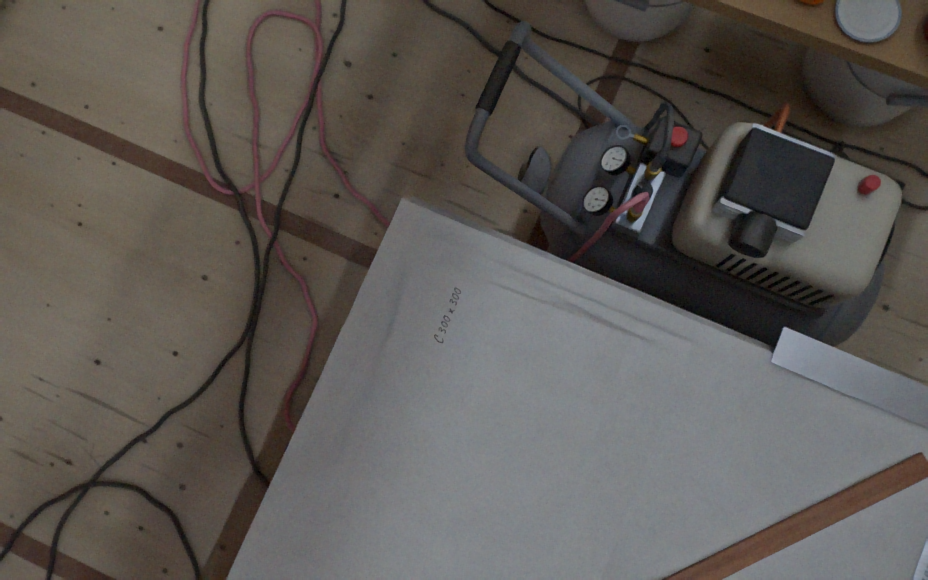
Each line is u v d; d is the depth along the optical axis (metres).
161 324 1.943
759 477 1.080
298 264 1.945
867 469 1.073
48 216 2.001
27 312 1.968
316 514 1.095
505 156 1.954
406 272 1.144
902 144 1.901
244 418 1.898
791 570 1.060
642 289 1.622
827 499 1.063
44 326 1.960
